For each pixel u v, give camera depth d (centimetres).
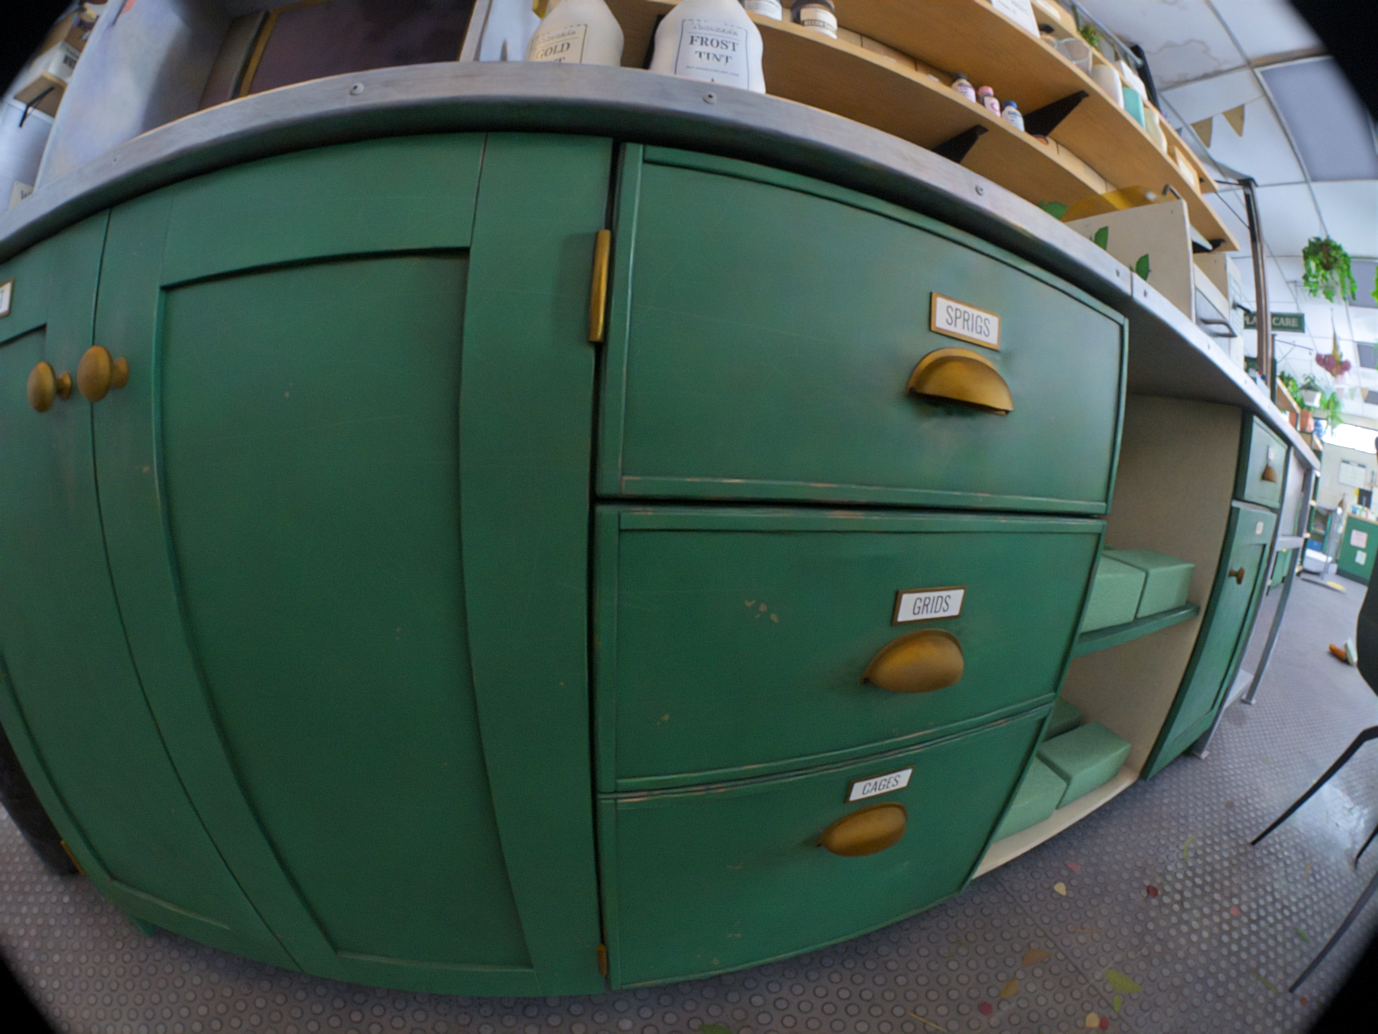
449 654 27.3
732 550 28.8
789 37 52.6
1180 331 32.4
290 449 22.2
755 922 39.7
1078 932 45.4
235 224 17.3
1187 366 41.3
